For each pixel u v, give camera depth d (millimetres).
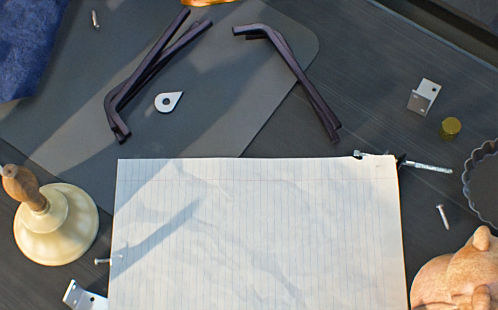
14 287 765
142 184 797
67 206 738
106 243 778
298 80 824
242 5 875
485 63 846
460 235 766
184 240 773
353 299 746
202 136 815
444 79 832
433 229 769
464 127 810
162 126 822
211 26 855
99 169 806
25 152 817
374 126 814
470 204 765
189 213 783
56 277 767
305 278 756
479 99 821
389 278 752
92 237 775
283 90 832
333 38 857
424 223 772
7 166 638
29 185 654
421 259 758
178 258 768
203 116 824
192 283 758
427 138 807
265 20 866
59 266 771
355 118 819
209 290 755
